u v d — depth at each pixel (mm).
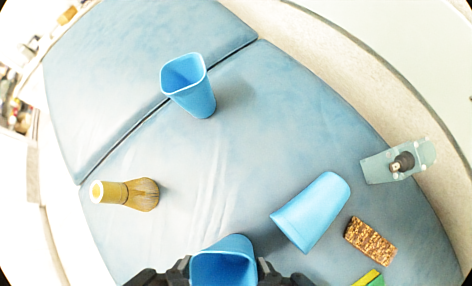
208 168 253
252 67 303
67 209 997
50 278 585
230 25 335
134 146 283
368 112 262
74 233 915
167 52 322
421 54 108
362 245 169
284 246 200
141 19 333
